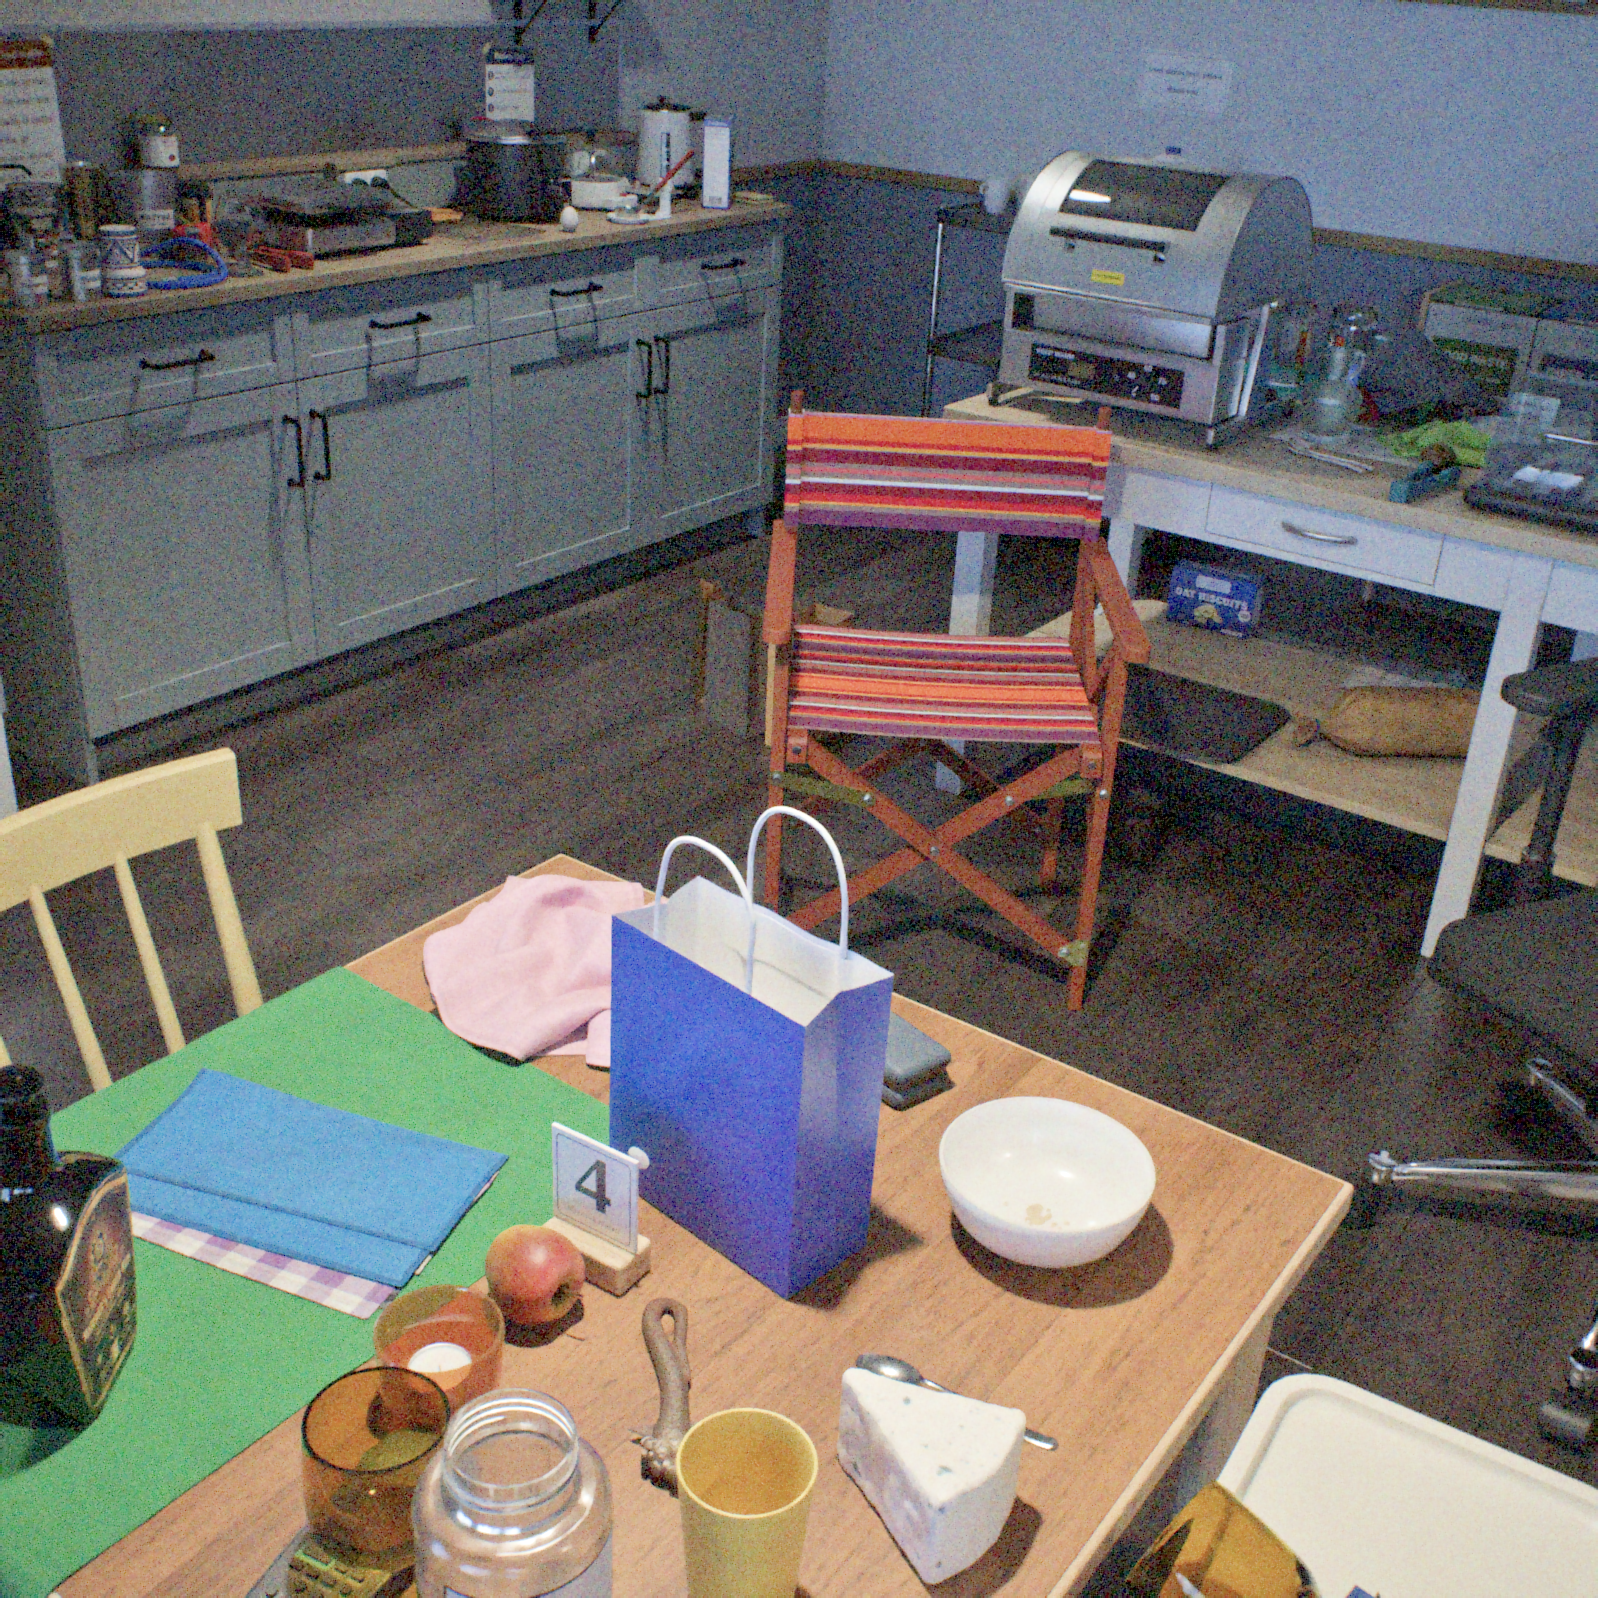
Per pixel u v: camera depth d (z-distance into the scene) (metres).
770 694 3.694
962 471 2.922
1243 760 3.216
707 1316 1.160
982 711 2.778
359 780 3.499
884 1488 1.005
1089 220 3.049
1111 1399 1.113
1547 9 4.282
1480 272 4.590
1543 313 4.250
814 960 1.186
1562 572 2.751
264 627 3.632
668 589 4.581
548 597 4.412
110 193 3.669
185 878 3.118
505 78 4.446
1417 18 4.474
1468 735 3.239
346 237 3.604
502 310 3.913
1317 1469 1.083
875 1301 1.181
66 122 3.547
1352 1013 2.916
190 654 3.500
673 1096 1.192
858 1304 1.178
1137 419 3.233
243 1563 0.971
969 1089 1.403
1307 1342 2.221
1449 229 4.598
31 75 3.459
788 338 5.758
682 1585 0.972
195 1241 1.194
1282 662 3.668
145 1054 2.643
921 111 5.362
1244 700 3.445
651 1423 1.076
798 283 5.714
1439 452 2.985
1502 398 4.375
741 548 4.910
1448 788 3.153
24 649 3.386
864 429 2.893
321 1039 1.417
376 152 4.133
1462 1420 2.115
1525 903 2.362
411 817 3.369
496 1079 1.381
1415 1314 2.277
